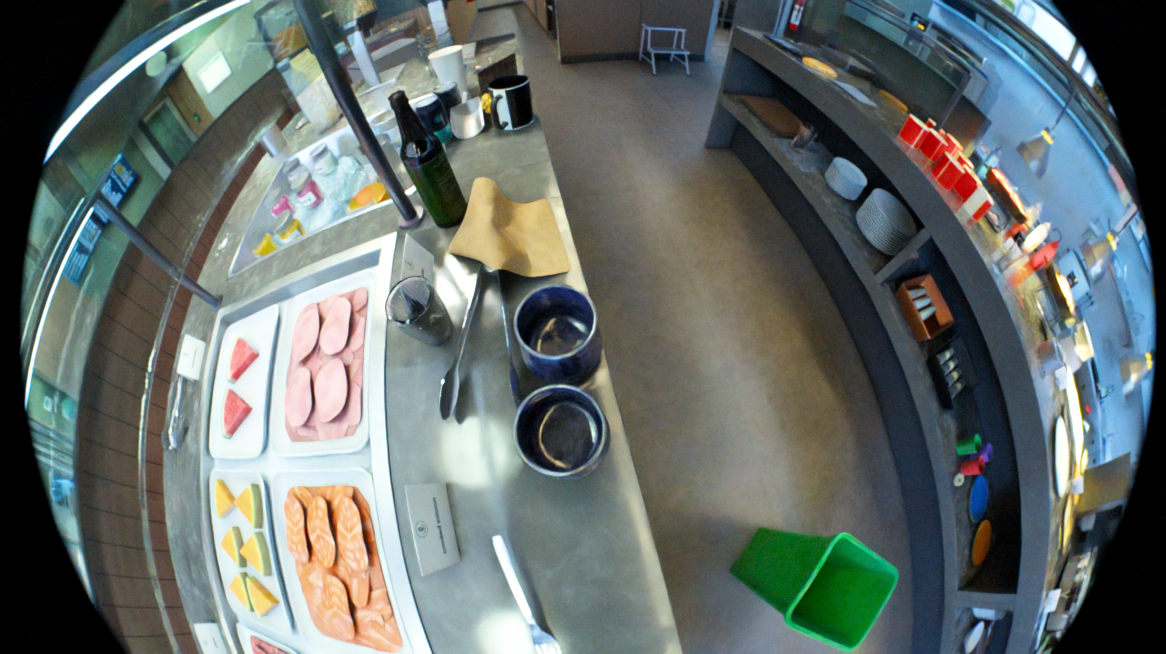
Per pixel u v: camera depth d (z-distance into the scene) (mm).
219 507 250
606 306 1436
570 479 283
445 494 295
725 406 1231
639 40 2566
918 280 959
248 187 630
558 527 286
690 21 2361
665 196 1739
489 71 625
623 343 1360
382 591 258
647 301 1444
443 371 358
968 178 515
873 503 977
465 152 544
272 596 214
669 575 953
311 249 459
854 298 1281
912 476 918
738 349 1336
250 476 299
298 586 237
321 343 388
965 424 667
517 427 259
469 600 246
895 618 649
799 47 1041
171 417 283
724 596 893
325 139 669
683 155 1923
